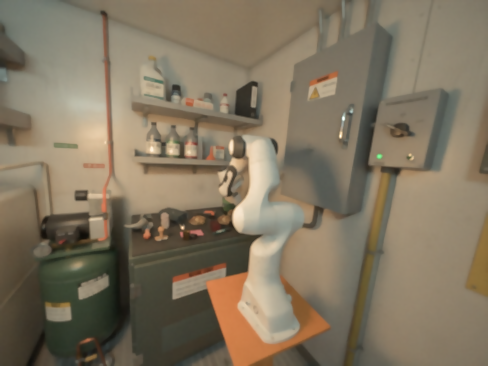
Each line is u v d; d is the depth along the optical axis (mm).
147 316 869
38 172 1058
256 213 557
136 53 1195
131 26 1153
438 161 627
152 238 989
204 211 1441
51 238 928
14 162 1004
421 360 675
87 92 1107
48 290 859
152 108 1135
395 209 733
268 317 544
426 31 647
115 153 1230
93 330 962
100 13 1043
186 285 946
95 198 997
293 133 1013
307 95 927
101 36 1096
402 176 712
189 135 1223
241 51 1346
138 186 1334
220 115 1260
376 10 777
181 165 1466
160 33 1203
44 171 1035
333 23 943
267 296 578
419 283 676
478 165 555
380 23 765
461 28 578
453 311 604
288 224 584
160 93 1108
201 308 1019
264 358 486
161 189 1419
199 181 1566
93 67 1101
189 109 1149
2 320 762
